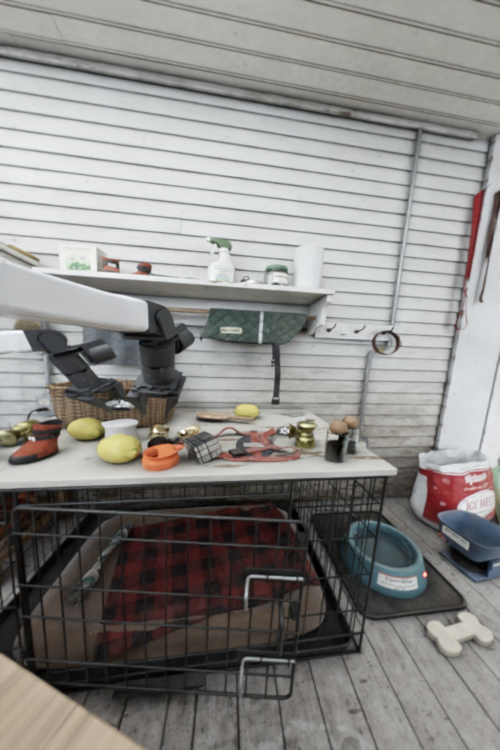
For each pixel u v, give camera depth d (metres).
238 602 0.634
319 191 0.962
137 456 0.522
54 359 0.517
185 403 1.030
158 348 0.380
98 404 0.568
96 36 0.726
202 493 1.101
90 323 0.257
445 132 0.970
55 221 0.861
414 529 1.004
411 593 0.706
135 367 0.978
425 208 1.025
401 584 0.706
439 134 0.984
